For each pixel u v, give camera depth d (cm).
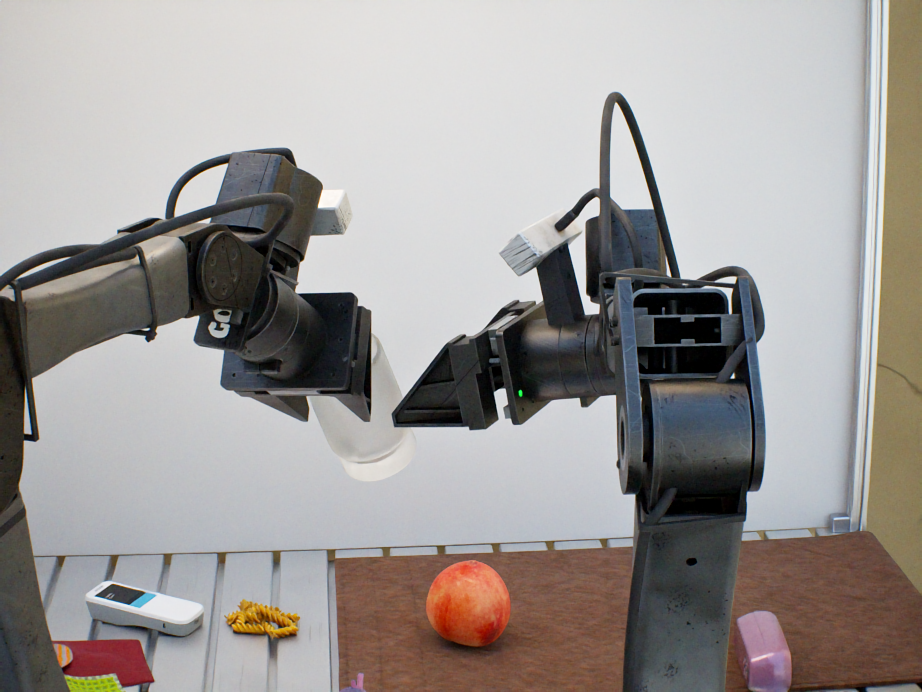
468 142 185.8
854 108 188.4
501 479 195.8
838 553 192.1
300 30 181.3
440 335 191.0
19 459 100.5
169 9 179.5
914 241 225.6
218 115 182.8
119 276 108.7
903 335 228.8
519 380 135.7
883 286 226.7
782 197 190.3
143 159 183.3
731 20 184.8
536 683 163.0
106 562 192.3
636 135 123.6
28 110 180.8
